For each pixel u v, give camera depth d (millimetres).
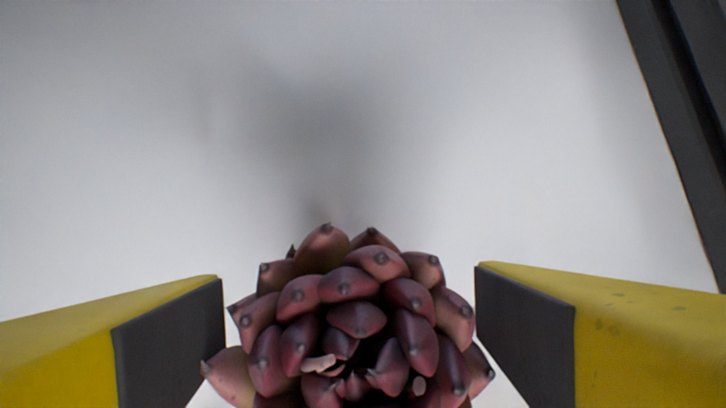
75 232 161
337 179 164
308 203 162
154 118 171
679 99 154
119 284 156
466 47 176
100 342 52
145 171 166
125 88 174
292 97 172
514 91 171
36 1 185
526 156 165
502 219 159
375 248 84
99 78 176
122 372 54
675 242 156
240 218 161
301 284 81
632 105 169
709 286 152
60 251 159
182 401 72
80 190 164
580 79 172
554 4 180
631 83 171
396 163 165
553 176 163
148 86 174
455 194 162
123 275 156
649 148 165
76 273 157
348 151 166
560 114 168
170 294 74
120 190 164
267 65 176
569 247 156
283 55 177
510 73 173
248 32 179
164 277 156
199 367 80
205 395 146
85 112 172
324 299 82
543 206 160
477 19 179
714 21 134
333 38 178
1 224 162
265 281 90
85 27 182
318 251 90
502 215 159
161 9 183
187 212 162
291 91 173
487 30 178
